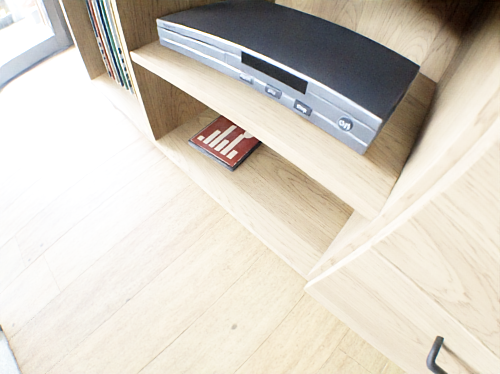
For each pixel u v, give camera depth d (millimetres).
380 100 194
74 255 517
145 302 476
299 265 397
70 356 381
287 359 426
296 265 397
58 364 364
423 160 156
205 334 449
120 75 625
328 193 482
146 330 442
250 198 467
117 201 612
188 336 444
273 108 260
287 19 305
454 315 151
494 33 99
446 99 190
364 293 248
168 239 563
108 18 430
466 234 111
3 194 593
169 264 530
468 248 114
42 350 373
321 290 333
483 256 106
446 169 119
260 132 246
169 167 684
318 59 229
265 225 437
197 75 295
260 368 415
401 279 184
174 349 426
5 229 527
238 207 455
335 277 276
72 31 533
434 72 358
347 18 418
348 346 439
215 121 565
